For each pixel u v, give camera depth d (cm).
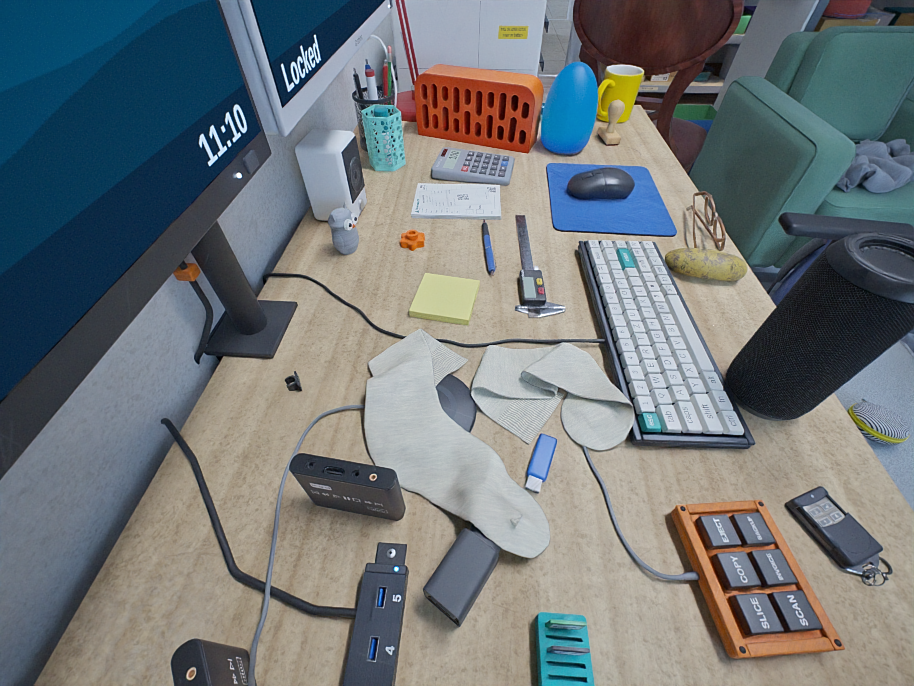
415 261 58.0
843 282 29.6
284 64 32.0
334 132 59.2
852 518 32.9
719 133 165.9
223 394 43.0
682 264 53.8
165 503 35.4
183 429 40.2
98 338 17.3
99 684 27.3
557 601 30.3
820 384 34.7
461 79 76.4
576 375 42.7
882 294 28.1
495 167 73.9
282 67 31.7
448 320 49.6
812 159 120.7
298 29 34.1
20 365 14.3
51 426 30.1
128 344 36.5
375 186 72.7
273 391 43.2
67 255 15.7
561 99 73.0
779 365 35.7
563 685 25.9
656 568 31.8
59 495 30.9
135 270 19.0
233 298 43.3
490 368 43.5
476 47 97.9
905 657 28.0
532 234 62.4
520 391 42.4
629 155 80.5
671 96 110.9
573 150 78.9
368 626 28.1
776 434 39.4
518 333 48.6
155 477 36.9
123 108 17.9
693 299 52.4
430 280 53.7
